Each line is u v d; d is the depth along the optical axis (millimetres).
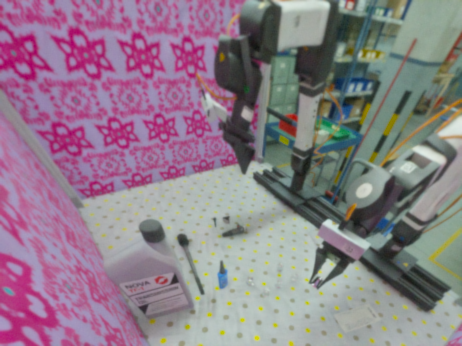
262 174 979
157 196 803
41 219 299
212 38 644
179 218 744
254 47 396
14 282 156
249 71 399
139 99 643
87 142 642
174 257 387
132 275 364
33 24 454
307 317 570
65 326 187
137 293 411
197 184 883
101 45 528
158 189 830
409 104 1777
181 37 602
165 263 370
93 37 512
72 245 374
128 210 737
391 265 676
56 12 460
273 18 364
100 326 267
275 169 976
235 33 668
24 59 477
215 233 721
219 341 503
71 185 694
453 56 5072
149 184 842
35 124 555
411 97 1719
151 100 662
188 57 642
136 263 346
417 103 1838
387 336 565
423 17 1419
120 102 623
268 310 569
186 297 490
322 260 408
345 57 3052
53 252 267
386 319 597
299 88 570
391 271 660
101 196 764
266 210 833
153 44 579
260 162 1048
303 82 557
